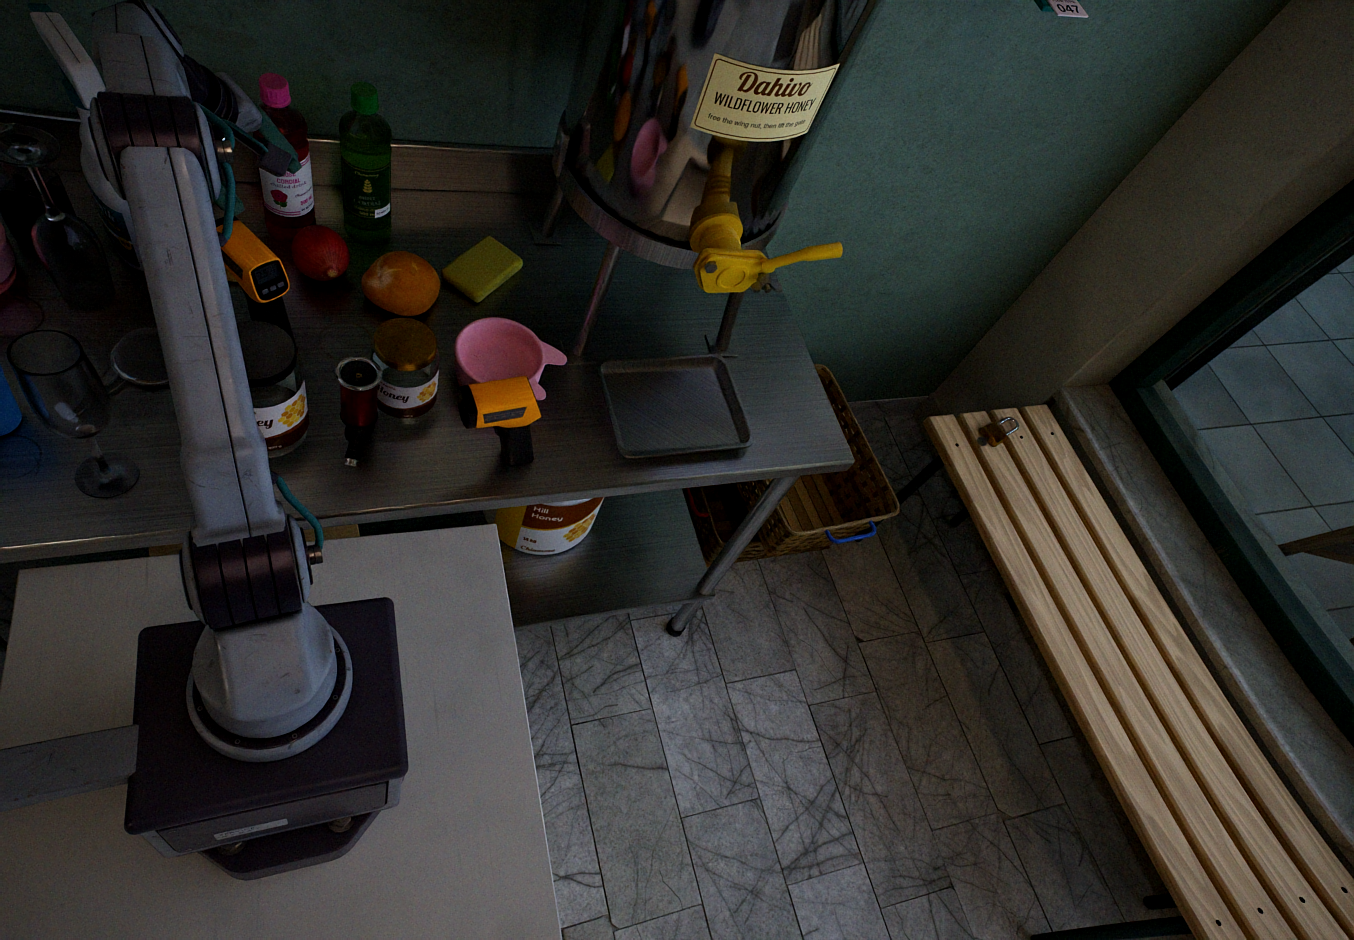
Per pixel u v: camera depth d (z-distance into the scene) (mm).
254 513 645
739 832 1760
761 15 850
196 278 605
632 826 1709
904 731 1976
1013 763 2009
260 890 870
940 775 1944
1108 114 1660
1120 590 1775
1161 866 1492
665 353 1321
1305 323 3258
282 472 1054
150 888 851
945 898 1807
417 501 1081
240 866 837
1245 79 1622
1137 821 1521
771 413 1316
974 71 1477
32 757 697
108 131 584
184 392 607
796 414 1329
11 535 941
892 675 2042
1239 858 1533
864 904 1756
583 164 1071
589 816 1700
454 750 982
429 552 1095
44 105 1135
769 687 1940
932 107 1519
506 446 1100
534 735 1747
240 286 1061
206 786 712
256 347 959
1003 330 2177
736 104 927
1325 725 1707
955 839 1878
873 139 1543
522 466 1148
